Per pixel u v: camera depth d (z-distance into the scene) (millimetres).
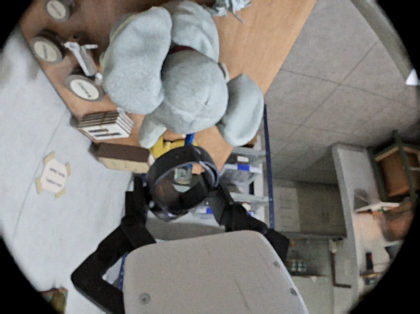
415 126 1687
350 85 1411
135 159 674
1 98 306
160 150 603
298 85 1490
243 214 160
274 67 352
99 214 867
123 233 125
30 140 408
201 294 90
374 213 1676
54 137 497
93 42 335
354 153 2113
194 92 184
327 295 2950
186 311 82
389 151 1846
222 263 108
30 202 423
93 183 774
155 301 84
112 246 114
